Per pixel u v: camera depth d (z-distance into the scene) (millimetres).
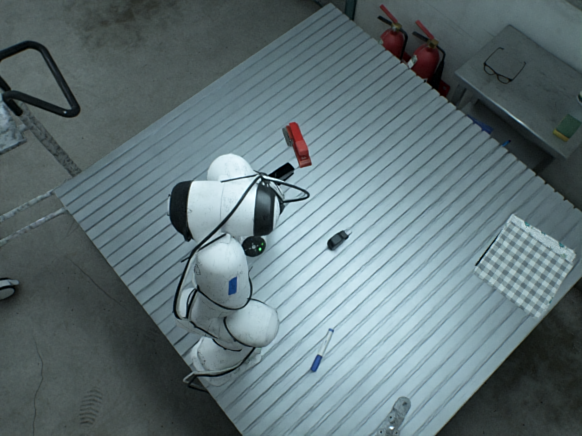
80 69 2879
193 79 2859
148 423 2150
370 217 1634
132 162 1705
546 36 2027
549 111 1936
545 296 1534
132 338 2290
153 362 2249
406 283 1549
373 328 1495
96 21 3020
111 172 1690
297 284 1544
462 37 2371
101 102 2792
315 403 1411
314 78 1858
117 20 3024
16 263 2423
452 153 1731
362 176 1693
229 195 924
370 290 1539
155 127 1761
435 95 1825
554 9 1923
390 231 1616
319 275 1556
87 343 2279
